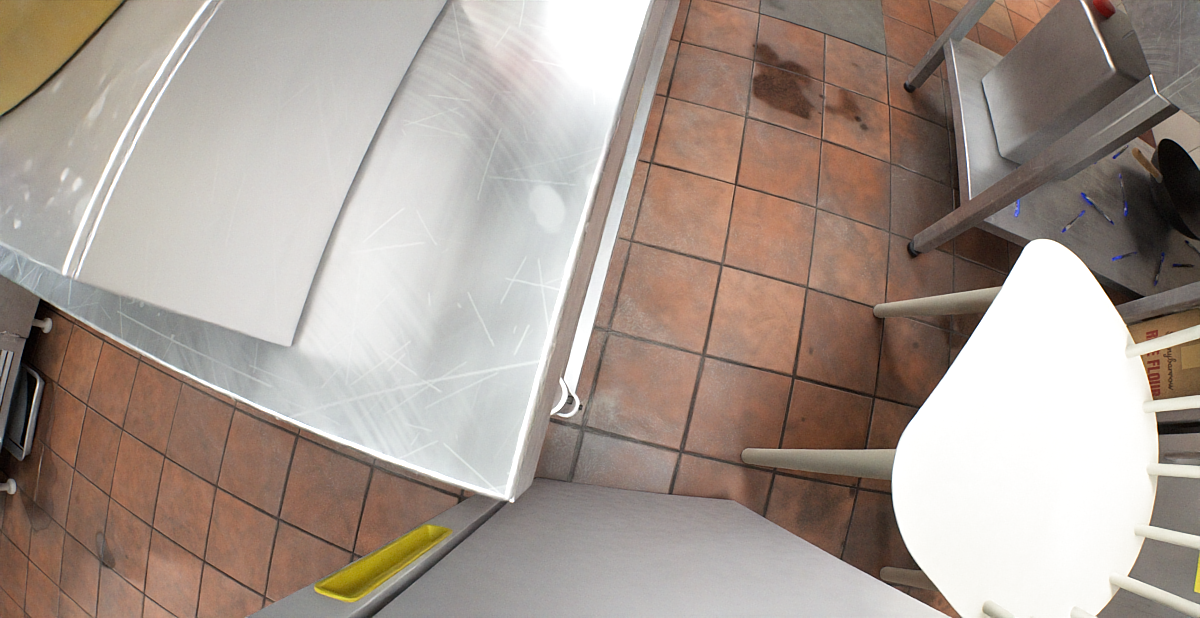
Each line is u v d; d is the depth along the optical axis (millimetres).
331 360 139
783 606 311
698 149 1080
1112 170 831
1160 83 344
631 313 994
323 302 143
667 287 1006
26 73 63
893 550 876
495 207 150
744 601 321
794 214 1044
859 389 955
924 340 978
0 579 795
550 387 158
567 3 170
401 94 161
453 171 153
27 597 793
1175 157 783
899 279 1012
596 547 448
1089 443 437
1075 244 781
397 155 155
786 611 300
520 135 156
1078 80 574
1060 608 390
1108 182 822
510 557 375
